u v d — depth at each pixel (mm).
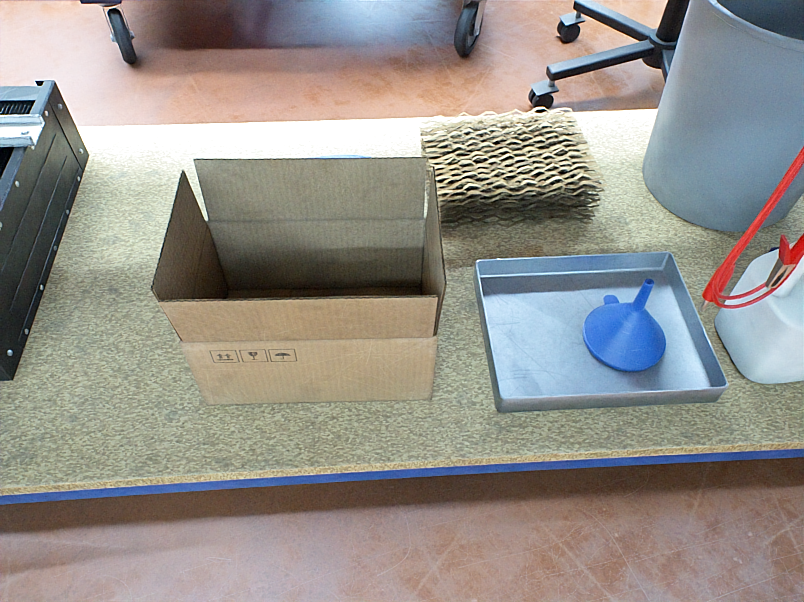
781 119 914
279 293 1002
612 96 1614
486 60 1704
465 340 963
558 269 1033
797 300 837
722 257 1068
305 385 857
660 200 1133
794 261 441
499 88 1631
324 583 918
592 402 881
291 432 870
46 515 973
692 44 952
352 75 1657
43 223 1017
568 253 1069
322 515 975
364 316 732
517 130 1185
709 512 987
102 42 1727
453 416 887
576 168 1141
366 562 935
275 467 840
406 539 955
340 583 918
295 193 867
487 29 1793
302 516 974
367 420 881
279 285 1005
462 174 1066
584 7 1675
